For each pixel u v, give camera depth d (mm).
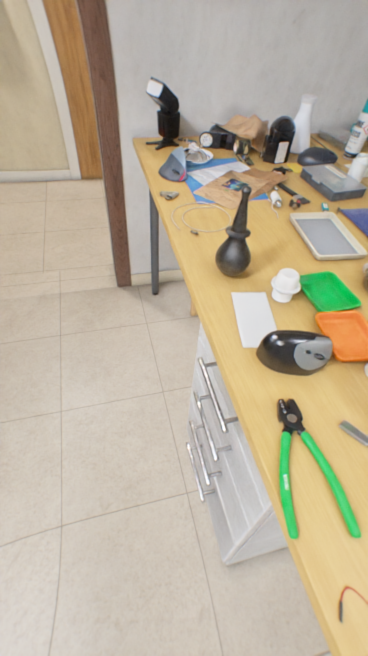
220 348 608
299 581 1007
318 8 1213
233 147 1249
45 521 1060
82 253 2006
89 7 1058
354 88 1404
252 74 1266
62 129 2371
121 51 1130
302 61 1286
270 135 1185
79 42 2098
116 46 1121
